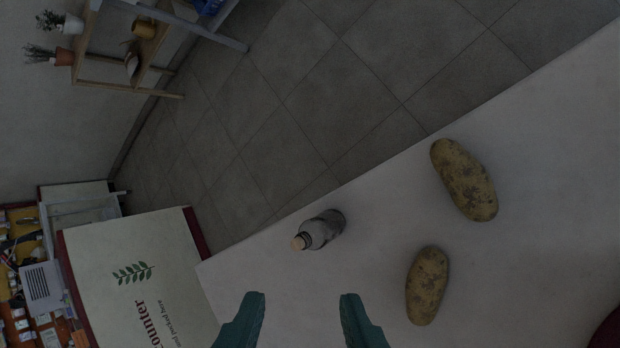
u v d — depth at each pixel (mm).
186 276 1521
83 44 1010
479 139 244
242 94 1470
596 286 179
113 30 1285
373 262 318
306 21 1198
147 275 1338
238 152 1518
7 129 1344
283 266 402
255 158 1444
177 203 1965
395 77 992
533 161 216
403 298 298
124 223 1385
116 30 1297
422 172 279
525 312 220
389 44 992
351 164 1127
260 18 1360
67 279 1020
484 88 816
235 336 93
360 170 1105
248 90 1441
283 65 1293
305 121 1243
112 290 1149
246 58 1436
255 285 443
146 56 1358
